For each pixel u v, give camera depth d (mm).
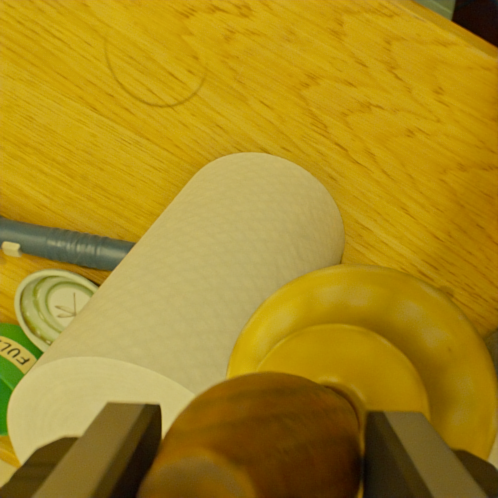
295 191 459
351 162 475
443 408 186
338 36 436
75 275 565
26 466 81
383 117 454
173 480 69
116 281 368
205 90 478
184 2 452
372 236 499
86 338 319
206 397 87
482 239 477
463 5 1242
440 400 184
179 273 359
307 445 80
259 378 92
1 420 646
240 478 67
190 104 487
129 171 528
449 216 475
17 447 351
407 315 202
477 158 450
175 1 453
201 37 461
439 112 442
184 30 461
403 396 164
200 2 449
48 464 81
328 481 81
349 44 437
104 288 370
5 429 634
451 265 493
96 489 65
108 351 306
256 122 480
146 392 306
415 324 200
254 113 477
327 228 466
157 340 314
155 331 319
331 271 221
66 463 71
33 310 611
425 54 427
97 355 305
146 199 536
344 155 474
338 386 158
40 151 541
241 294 360
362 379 163
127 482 72
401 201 479
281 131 478
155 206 537
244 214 416
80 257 547
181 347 315
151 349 309
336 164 479
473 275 492
